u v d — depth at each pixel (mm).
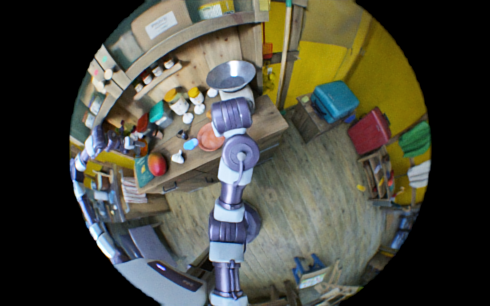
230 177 233
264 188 1313
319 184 1261
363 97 1046
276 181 1324
